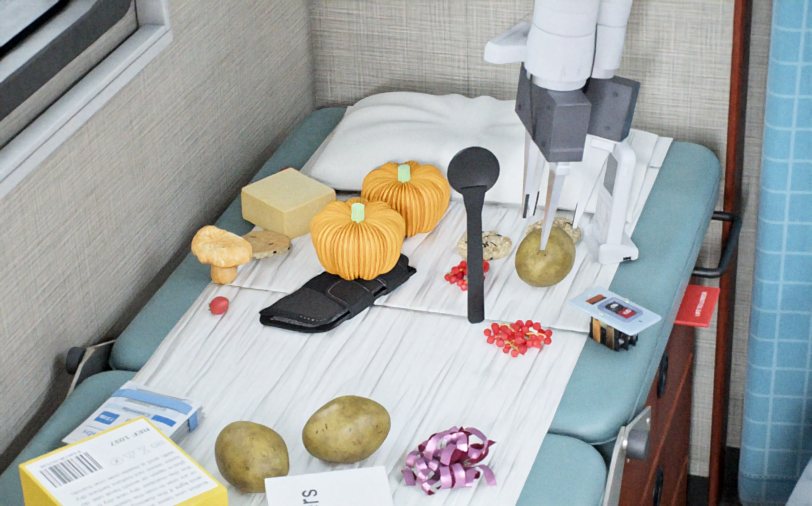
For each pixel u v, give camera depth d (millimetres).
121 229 2371
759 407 2829
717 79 2787
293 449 2008
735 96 2787
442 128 2562
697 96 2811
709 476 3136
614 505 2017
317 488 1782
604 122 2201
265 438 1913
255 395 2105
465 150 2111
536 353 2161
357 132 2561
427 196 2387
